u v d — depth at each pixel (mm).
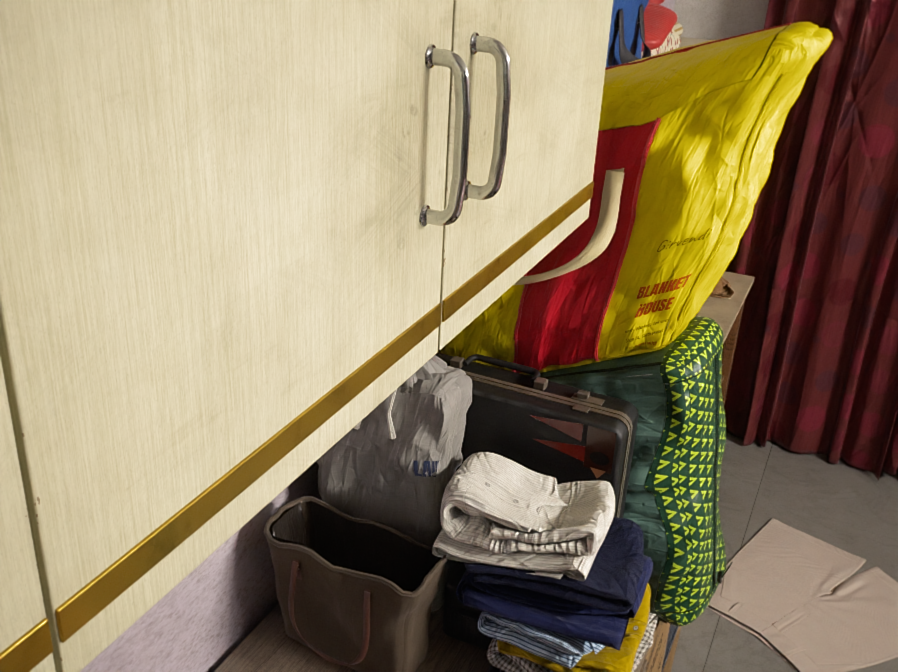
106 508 504
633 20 1912
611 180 1334
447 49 758
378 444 1383
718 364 1542
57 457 462
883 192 2984
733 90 1234
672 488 1537
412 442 1353
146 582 550
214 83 507
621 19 1817
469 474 1346
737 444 3463
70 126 424
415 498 1408
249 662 1385
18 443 443
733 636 2564
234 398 591
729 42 1324
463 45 784
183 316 527
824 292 3154
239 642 1447
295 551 1317
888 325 3106
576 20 1036
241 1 513
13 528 446
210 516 592
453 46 769
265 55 543
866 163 2961
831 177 3040
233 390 588
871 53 2857
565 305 1466
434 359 1376
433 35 730
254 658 1392
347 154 651
